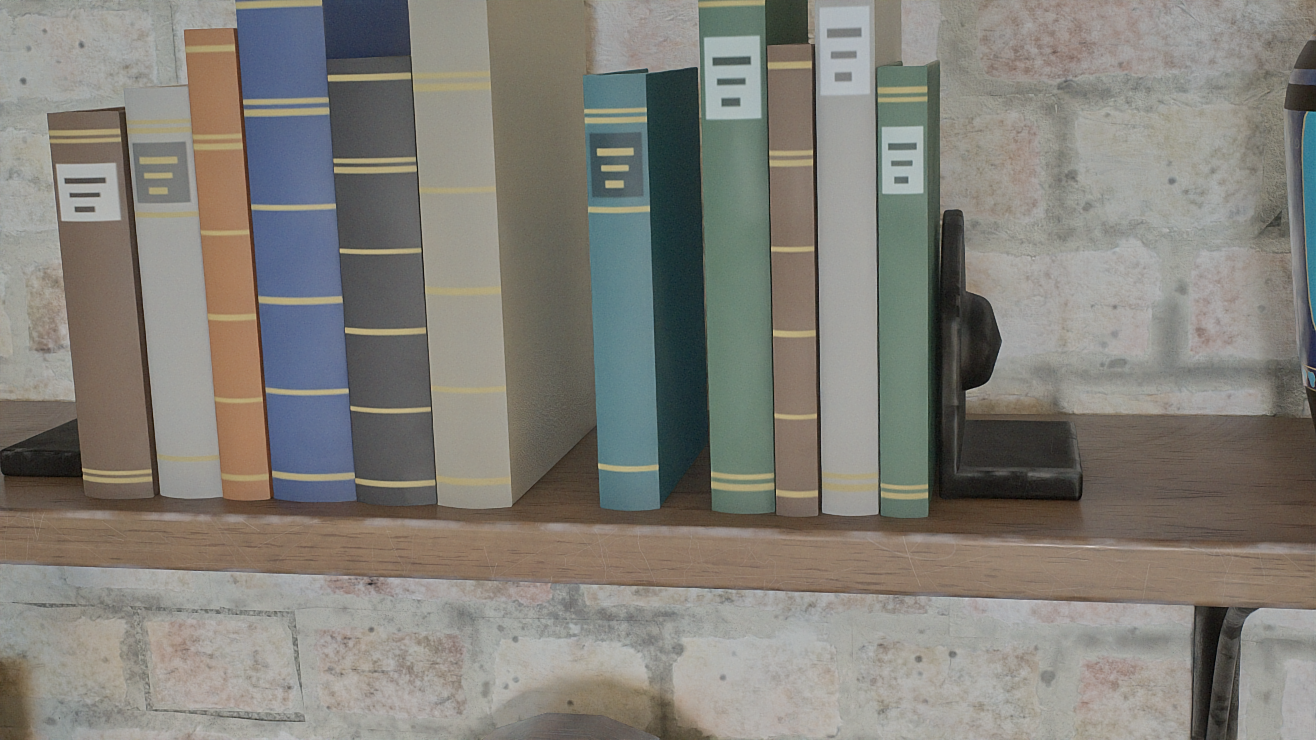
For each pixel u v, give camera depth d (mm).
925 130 694
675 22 918
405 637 1021
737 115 706
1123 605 928
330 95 743
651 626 988
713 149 712
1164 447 829
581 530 731
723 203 714
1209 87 872
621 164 720
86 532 780
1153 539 684
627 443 743
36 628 1075
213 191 761
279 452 782
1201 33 865
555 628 1001
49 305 1027
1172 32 868
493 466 757
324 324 764
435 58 725
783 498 732
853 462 725
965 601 947
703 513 741
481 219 736
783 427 726
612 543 728
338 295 763
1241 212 876
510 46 755
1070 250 897
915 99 690
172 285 775
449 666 1018
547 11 814
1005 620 945
